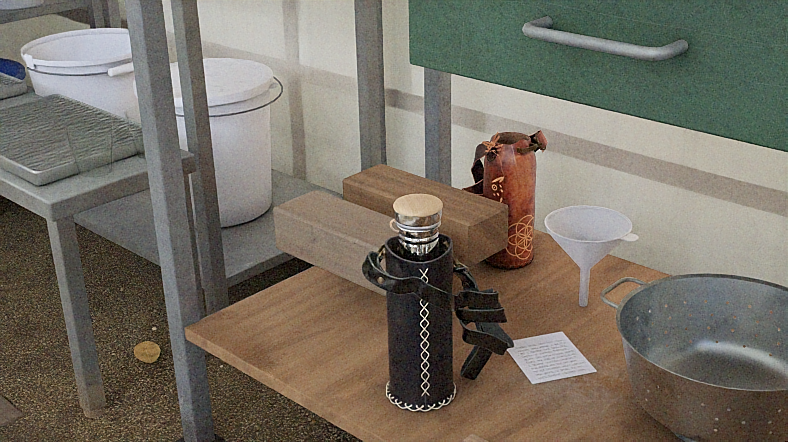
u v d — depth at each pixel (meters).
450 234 1.445
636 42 0.772
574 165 1.800
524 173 1.522
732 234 1.621
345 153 2.235
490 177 1.537
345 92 2.167
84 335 1.573
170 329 1.476
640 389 1.158
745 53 0.714
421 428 1.219
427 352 1.216
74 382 1.727
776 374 1.249
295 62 2.249
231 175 1.902
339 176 2.274
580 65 0.814
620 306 1.215
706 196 1.631
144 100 1.322
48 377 1.743
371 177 1.576
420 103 2.016
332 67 2.174
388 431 1.216
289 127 2.342
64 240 1.501
